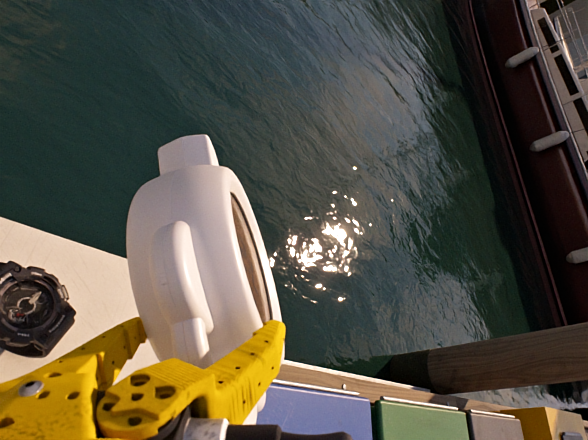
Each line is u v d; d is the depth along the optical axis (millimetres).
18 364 317
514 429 1336
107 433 99
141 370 117
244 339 185
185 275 162
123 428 98
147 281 178
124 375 375
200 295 170
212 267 178
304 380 1483
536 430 1452
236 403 134
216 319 178
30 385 108
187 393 110
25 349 310
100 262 394
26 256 347
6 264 269
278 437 113
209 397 120
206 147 246
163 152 248
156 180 212
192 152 243
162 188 200
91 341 161
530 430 1465
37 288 281
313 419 694
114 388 110
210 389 119
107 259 400
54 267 361
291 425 654
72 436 94
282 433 115
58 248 369
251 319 184
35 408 102
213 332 179
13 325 262
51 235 368
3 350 313
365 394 1714
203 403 119
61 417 99
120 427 99
